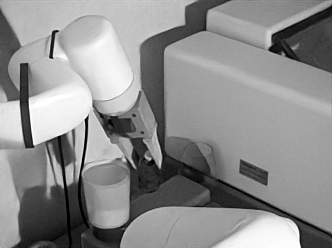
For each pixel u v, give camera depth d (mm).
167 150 1459
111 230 1108
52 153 1347
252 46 1341
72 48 848
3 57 1169
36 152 1312
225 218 458
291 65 1258
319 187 1193
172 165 1468
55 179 1379
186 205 1213
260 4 1442
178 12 1488
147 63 1470
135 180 1585
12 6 1144
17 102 777
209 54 1304
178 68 1335
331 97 1143
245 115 1256
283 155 1226
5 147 808
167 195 1236
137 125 984
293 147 1202
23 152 1286
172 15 1476
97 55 851
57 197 1403
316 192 1203
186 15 1512
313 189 1205
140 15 1399
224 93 1272
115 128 976
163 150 1627
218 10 1408
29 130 789
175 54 1330
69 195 1429
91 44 843
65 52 858
